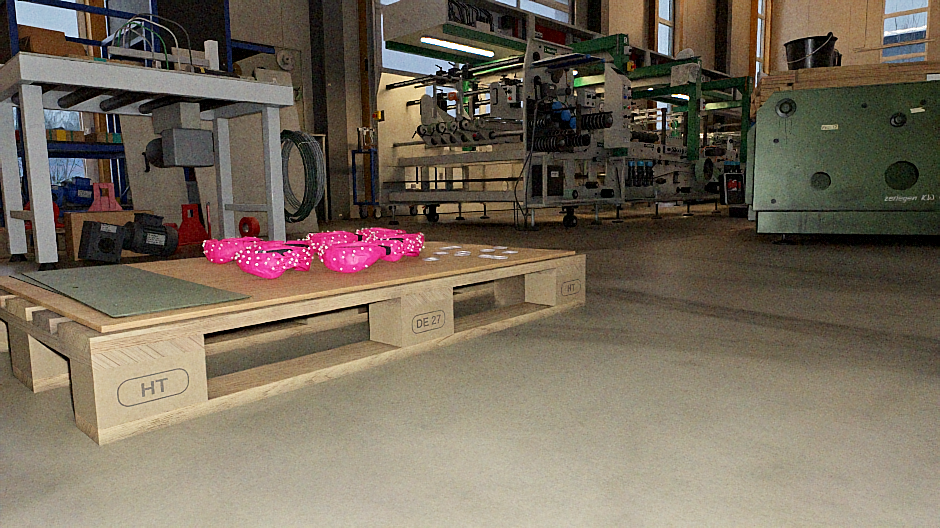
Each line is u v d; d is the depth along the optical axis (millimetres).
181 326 859
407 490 660
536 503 629
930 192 3034
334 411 901
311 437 807
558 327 1421
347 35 7232
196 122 3143
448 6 5399
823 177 4364
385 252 1327
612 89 5121
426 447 770
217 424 858
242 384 965
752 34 16174
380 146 5718
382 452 757
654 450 750
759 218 3304
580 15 10609
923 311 1532
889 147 3078
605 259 2745
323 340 1333
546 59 4271
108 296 1008
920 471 685
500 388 993
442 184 8252
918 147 3032
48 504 643
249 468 719
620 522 590
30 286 1169
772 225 3283
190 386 874
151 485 681
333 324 1448
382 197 5777
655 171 5955
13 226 3032
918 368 1064
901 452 734
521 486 665
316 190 3306
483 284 1851
